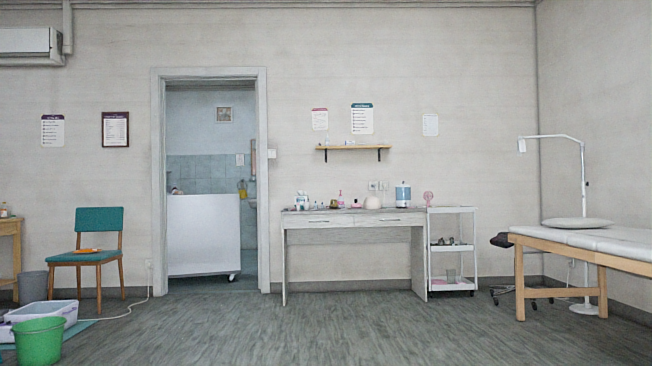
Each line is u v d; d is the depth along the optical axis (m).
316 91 3.984
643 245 1.909
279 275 3.938
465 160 4.020
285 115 3.970
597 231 2.504
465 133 4.025
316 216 3.476
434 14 4.038
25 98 3.890
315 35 3.994
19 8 3.886
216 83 6.922
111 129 3.903
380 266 3.972
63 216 3.881
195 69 3.937
